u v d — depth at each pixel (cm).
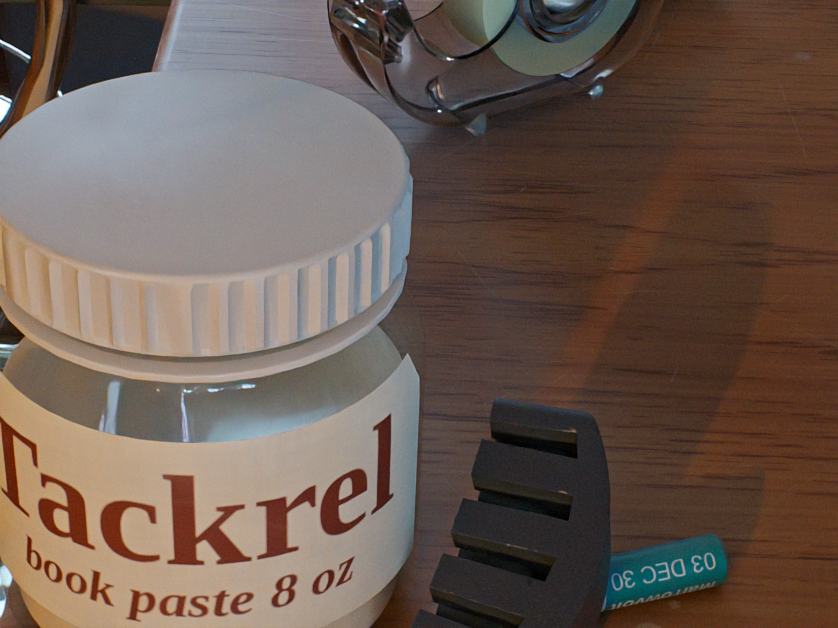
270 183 34.1
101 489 33.6
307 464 33.8
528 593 35.8
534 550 36.2
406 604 39.2
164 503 33.5
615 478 42.7
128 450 33.2
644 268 49.5
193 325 32.1
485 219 51.1
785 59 59.3
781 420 44.5
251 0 61.3
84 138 35.2
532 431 37.6
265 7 60.9
